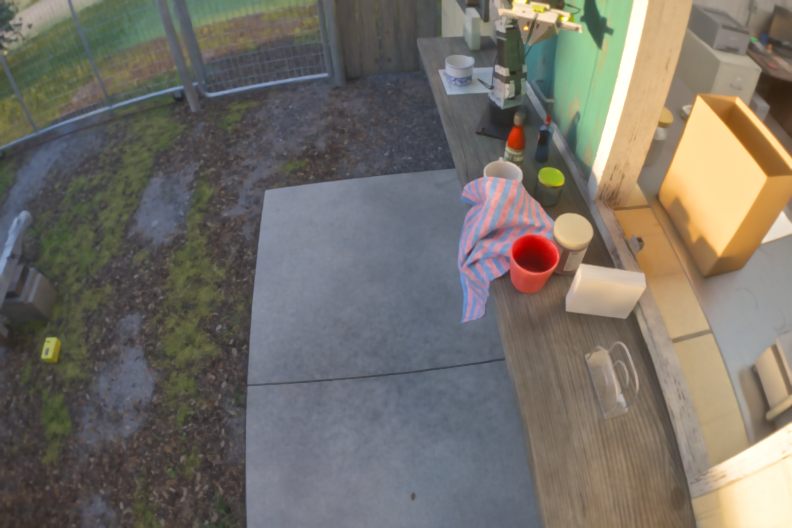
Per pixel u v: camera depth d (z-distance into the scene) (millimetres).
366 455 1660
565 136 1251
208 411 1780
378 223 2379
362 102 3083
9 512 1351
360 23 2879
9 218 2683
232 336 2007
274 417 1765
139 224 2492
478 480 1573
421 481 1586
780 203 776
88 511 1443
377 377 1864
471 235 1068
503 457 1622
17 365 1892
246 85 3387
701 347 870
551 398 842
